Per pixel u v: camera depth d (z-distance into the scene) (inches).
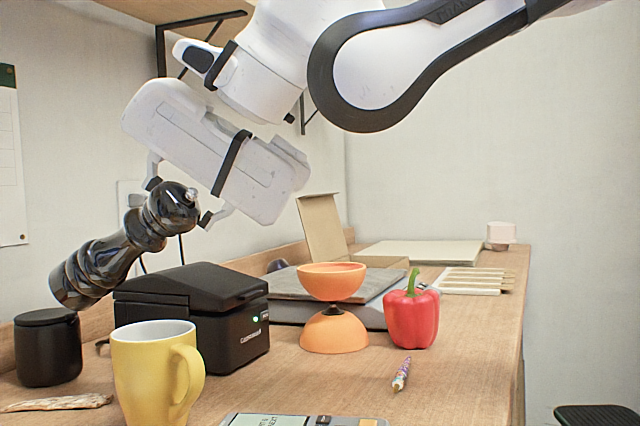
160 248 24.31
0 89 32.58
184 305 29.93
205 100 23.63
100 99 40.17
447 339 34.34
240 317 30.14
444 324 37.88
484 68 81.09
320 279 32.19
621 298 76.44
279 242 67.37
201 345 29.45
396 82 17.53
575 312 78.87
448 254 66.64
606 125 75.50
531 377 81.90
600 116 75.70
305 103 75.32
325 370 29.57
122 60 42.33
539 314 80.78
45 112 35.68
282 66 21.04
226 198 23.61
